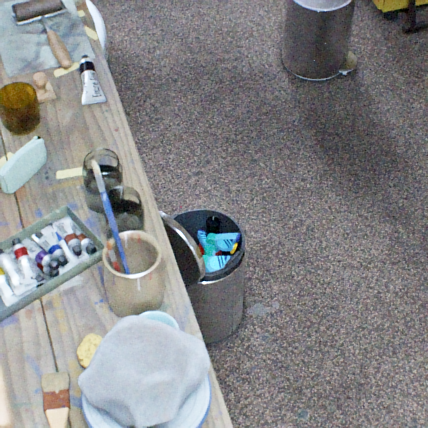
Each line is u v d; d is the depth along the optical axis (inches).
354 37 136.85
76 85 88.56
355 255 114.87
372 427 101.95
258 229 117.07
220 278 100.28
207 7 140.46
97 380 62.11
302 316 109.91
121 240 72.37
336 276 113.11
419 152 124.33
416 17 139.33
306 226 117.35
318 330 108.84
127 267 73.28
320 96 130.09
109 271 70.87
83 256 77.11
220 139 125.53
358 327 109.08
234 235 101.96
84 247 76.96
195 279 95.88
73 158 83.43
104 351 62.87
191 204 119.28
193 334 73.25
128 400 61.25
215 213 103.90
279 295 111.55
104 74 89.40
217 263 102.11
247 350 107.31
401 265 114.05
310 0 124.52
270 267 113.83
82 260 76.90
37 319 73.98
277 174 122.12
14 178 79.88
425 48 135.58
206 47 135.57
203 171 122.37
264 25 138.25
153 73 132.54
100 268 76.75
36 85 86.42
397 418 102.56
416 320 109.64
